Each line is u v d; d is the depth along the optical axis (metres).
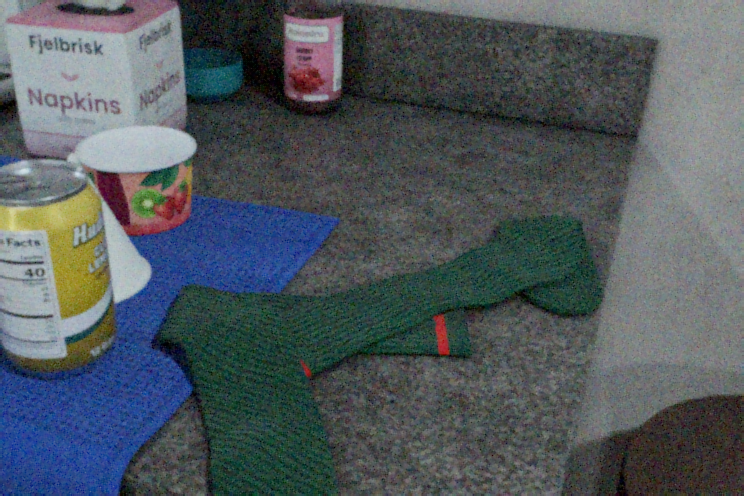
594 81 0.864
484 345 0.541
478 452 0.454
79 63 0.726
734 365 0.970
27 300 0.456
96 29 0.709
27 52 0.732
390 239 0.662
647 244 0.940
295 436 0.447
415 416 0.478
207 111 0.900
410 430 0.467
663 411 0.883
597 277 0.613
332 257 0.634
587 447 1.090
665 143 0.884
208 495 0.420
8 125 0.844
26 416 0.458
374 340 0.526
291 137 0.843
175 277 0.595
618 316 0.991
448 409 0.484
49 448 0.443
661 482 0.792
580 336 0.554
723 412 0.885
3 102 0.886
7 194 0.446
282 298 0.569
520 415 0.482
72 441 0.444
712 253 0.919
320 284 0.599
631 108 0.863
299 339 0.523
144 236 0.646
